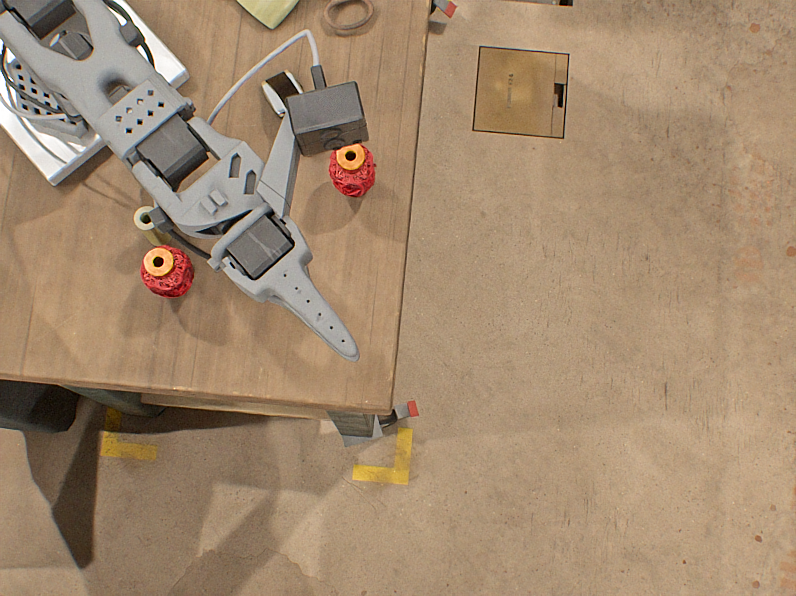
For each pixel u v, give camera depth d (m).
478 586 1.654
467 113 1.821
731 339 1.739
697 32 1.855
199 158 0.636
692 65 1.842
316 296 0.587
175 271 0.824
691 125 1.818
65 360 0.868
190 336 0.873
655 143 1.811
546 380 1.723
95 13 0.649
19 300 0.878
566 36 1.853
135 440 1.699
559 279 1.759
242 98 0.917
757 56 1.846
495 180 1.796
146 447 1.696
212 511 1.676
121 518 1.673
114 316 0.876
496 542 1.668
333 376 0.866
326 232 0.892
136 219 0.841
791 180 1.798
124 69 0.641
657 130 1.816
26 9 0.649
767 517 1.678
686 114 1.823
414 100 0.918
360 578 1.655
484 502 1.681
